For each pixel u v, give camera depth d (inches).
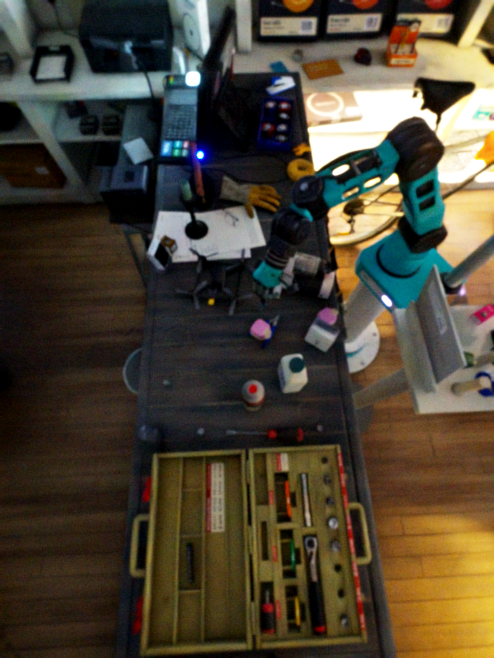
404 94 81.81
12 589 59.45
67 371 75.27
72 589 59.48
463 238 90.25
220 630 30.35
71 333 78.91
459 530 63.28
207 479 35.28
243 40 67.87
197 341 41.76
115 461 67.87
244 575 31.97
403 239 40.21
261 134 56.21
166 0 65.13
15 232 90.52
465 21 69.55
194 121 56.78
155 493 34.09
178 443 36.98
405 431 70.38
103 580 60.02
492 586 59.87
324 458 35.83
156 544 33.00
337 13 68.03
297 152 54.03
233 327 42.53
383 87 66.44
